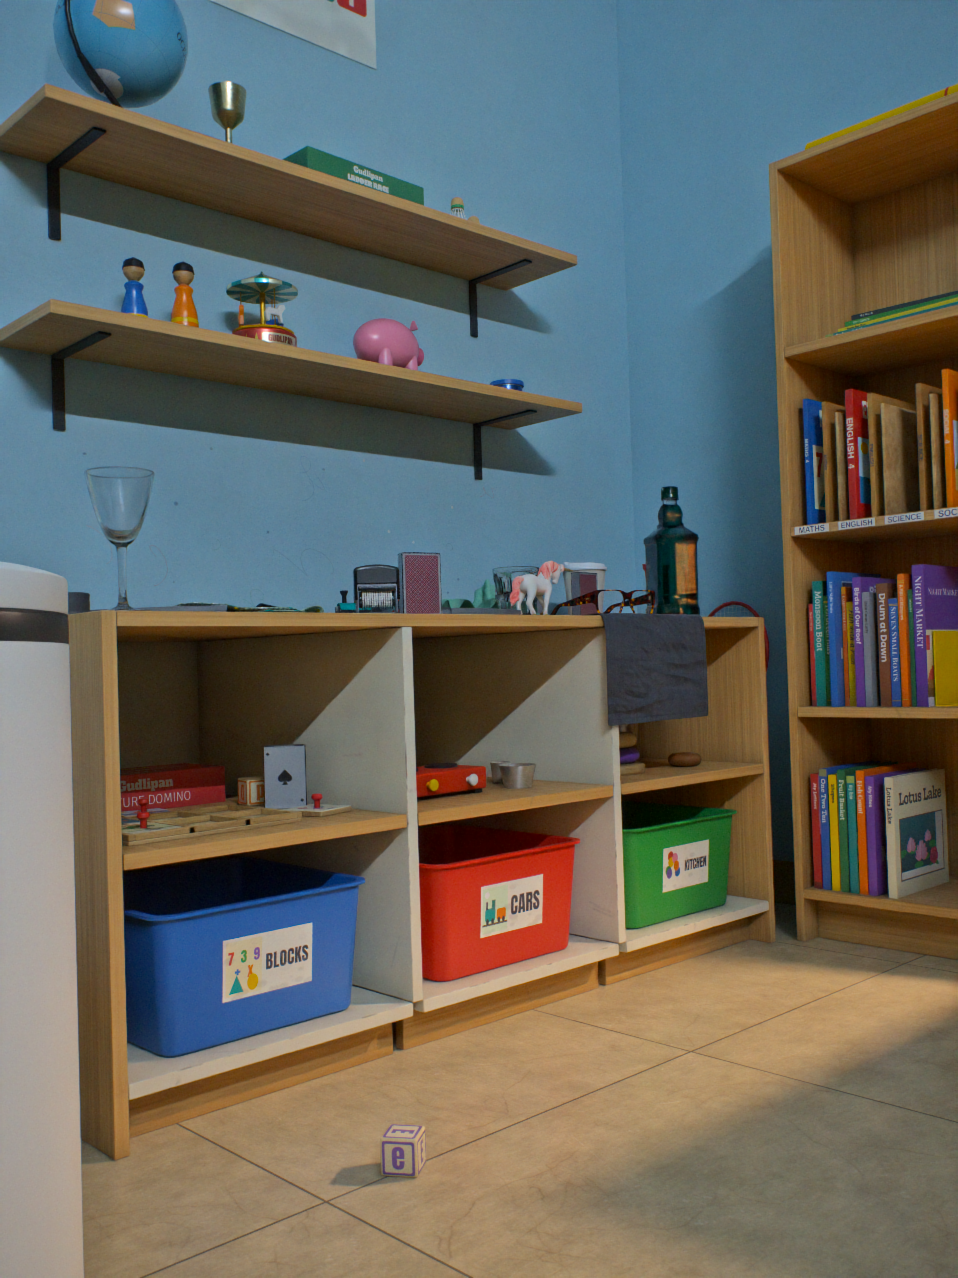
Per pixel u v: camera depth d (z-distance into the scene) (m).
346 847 1.676
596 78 2.764
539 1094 1.435
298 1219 1.128
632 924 1.958
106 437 1.888
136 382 1.927
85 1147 1.317
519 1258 1.040
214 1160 1.271
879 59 2.335
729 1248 1.046
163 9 1.759
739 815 2.203
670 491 2.128
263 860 1.739
